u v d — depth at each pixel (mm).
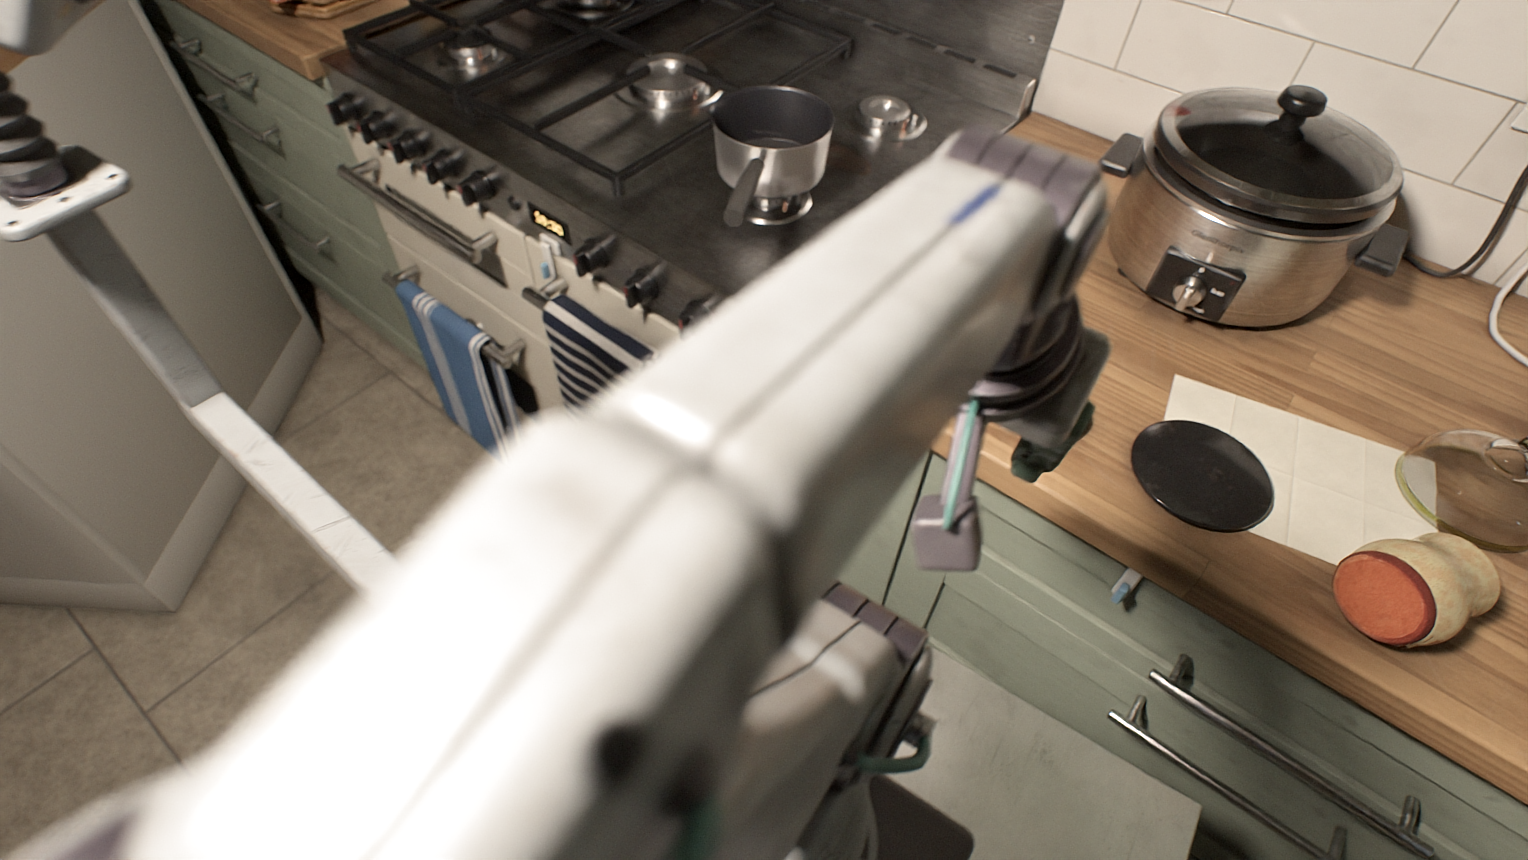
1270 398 805
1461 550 613
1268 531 701
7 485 1261
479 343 1324
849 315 138
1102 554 758
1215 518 695
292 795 82
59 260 1295
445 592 94
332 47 1235
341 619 1597
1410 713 613
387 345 2093
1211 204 793
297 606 1613
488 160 1066
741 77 1214
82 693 1490
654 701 90
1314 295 825
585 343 1028
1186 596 691
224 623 1585
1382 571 607
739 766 167
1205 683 784
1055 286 221
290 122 1458
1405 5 836
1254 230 766
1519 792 592
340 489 1798
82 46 1318
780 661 254
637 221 976
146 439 1497
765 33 1311
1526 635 644
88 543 1393
